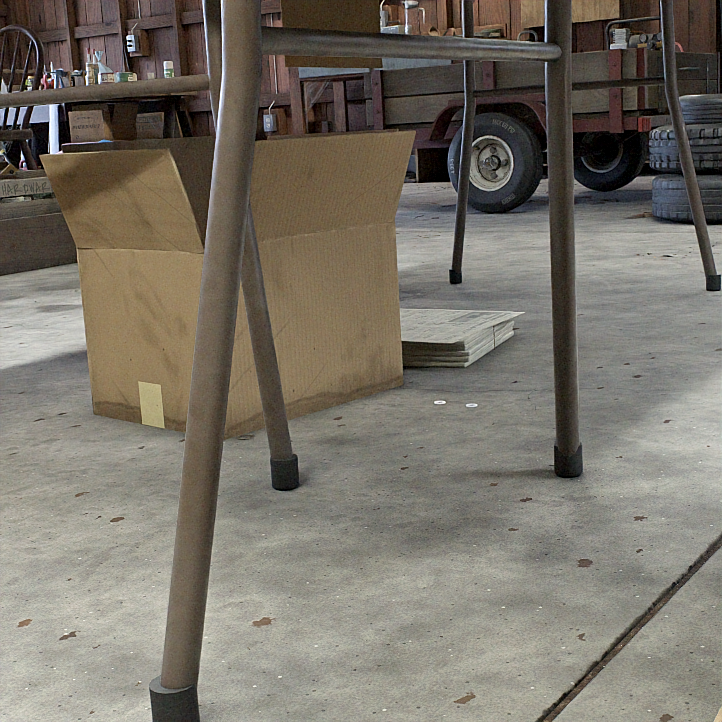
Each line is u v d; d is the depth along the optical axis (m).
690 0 7.167
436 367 1.881
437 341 1.855
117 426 1.616
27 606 1.003
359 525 1.157
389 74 5.152
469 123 2.701
